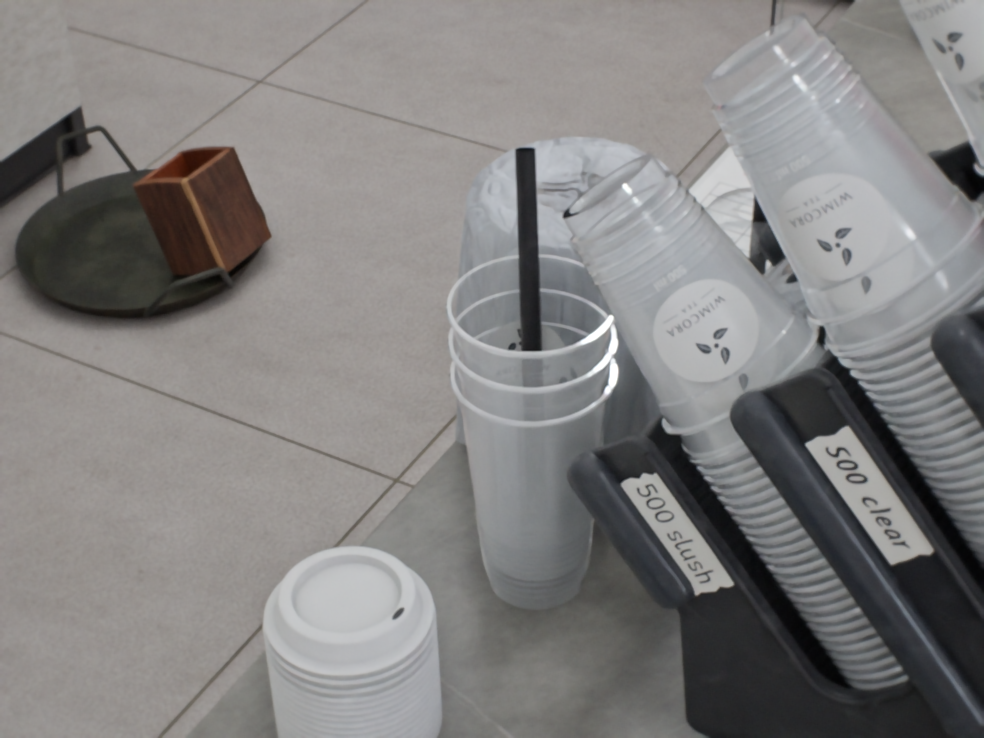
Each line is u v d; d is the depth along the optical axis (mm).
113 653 2402
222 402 2789
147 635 2425
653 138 3330
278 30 3676
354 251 3084
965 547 952
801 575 1049
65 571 2521
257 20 3710
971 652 926
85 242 3121
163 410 2779
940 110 1614
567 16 3689
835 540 916
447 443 2704
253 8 3750
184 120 3421
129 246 3109
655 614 1161
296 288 3008
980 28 768
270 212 3180
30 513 2612
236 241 2984
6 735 2301
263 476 2659
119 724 2310
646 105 3419
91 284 3028
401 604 1033
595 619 1159
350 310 2958
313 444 2710
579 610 1165
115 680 2366
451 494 1251
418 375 2827
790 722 1021
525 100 3444
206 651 2401
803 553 971
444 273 3029
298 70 3552
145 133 3390
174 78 3541
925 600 923
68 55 3202
